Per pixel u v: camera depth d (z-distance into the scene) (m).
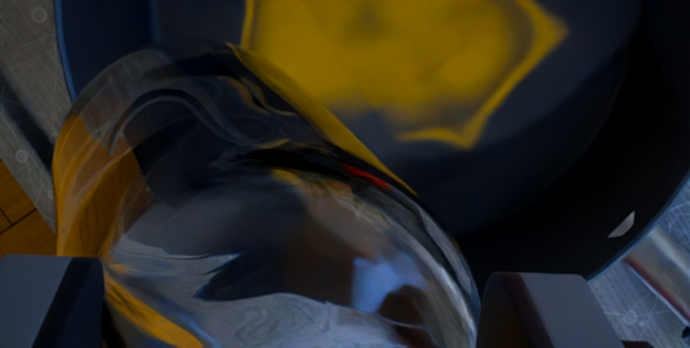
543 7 0.300
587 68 0.302
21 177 0.309
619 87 0.303
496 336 0.071
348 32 0.302
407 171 0.309
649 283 0.275
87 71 0.272
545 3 0.299
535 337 0.062
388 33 0.300
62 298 0.063
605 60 0.302
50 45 0.308
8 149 0.307
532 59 0.301
